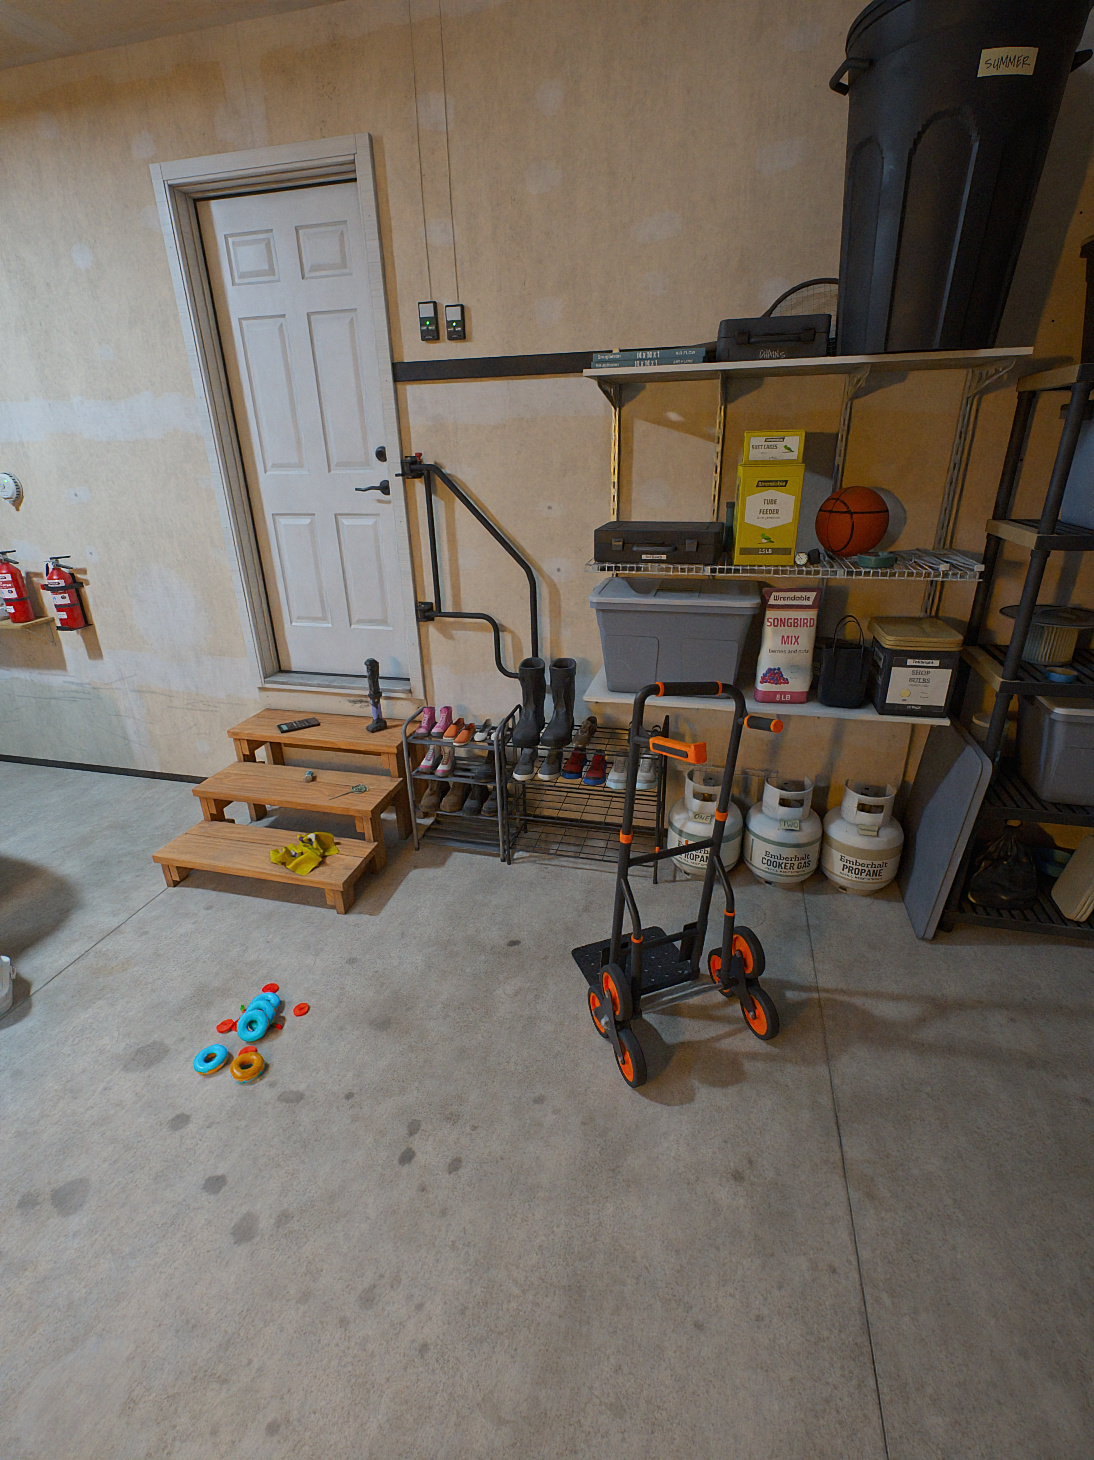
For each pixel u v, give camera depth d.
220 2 2.304
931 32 1.604
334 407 2.949
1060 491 1.964
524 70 2.261
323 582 3.296
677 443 2.574
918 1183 1.714
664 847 3.155
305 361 2.903
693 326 2.417
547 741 2.762
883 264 1.834
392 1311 1.485
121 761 3.958
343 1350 1.423
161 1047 2.159
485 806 3.026
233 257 2.823
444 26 2.270
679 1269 1.548
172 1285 1.541
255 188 2.662
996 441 2.363
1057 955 2.448
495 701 3.189
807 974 2.389
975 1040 2.113
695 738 3.008
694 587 2.549
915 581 2.549
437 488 2.872
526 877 2.961
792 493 2.191
